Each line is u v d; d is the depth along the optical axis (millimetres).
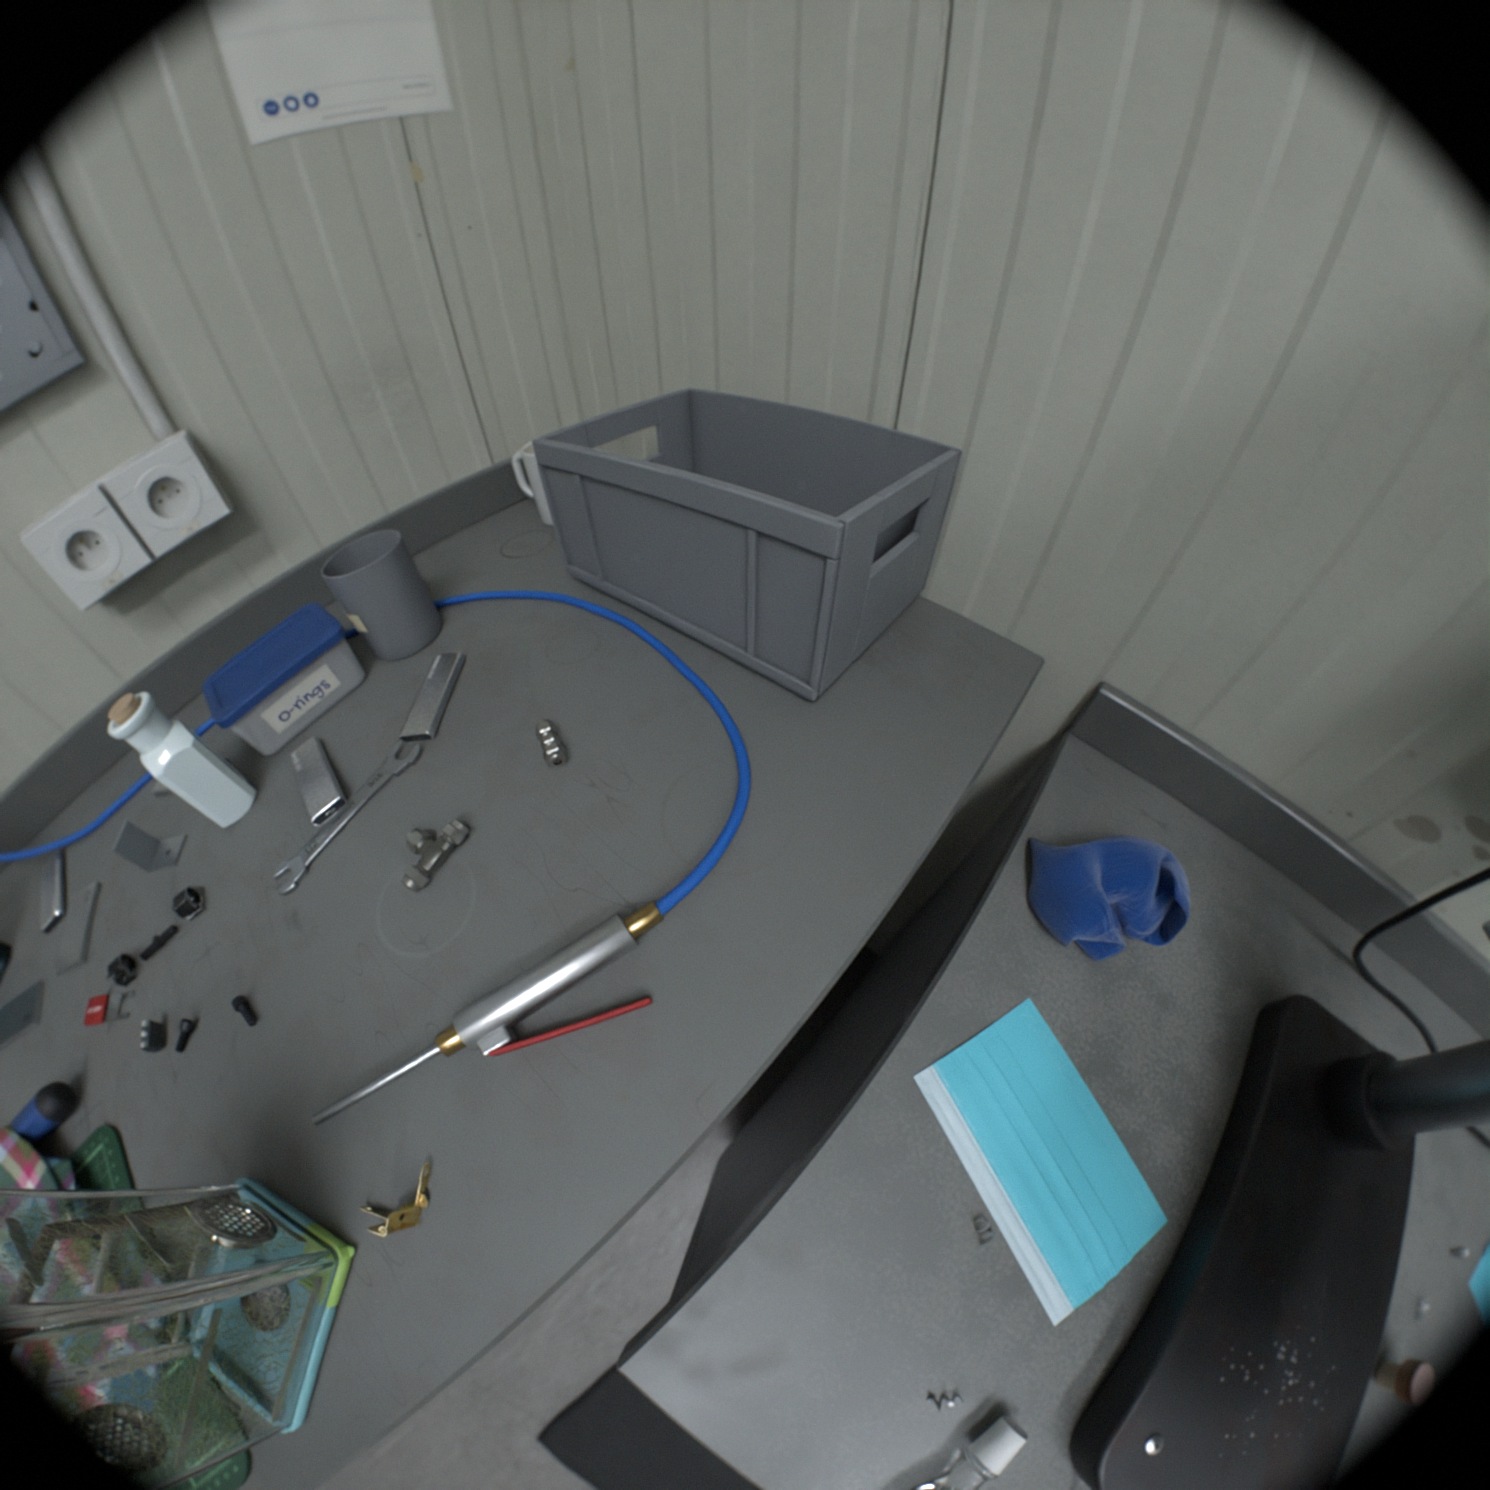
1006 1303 174
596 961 238
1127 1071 243
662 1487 441
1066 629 373
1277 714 272
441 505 532
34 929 230
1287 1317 114
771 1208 216
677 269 369
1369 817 243
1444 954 206
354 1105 200
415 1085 210
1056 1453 115
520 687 385
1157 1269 168
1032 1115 233
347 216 272
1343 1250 125
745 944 261
